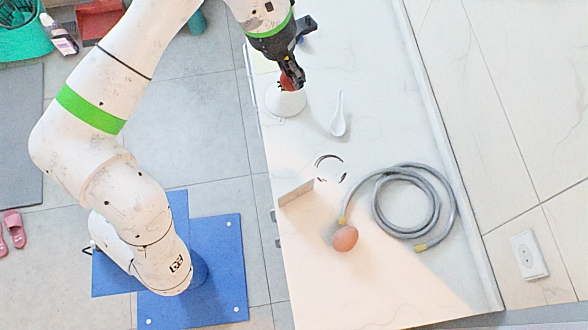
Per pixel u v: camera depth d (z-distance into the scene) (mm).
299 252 1173
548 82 774
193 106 2307
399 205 1214
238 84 2349
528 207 900
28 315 1950
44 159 777
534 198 873
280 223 1201
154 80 2366
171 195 1413
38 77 2369
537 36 782
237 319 1917
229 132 2250
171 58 2414
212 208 2110
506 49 883
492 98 966
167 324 1915
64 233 2078
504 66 900
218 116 2283
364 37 1411
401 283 1140
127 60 780
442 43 1168
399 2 1396
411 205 1213
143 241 810
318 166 1258
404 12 1382
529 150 863
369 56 1386
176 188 2148
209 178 2164
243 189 2141
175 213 1392
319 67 1375
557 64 743
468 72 1054
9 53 2351
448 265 1154
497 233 1046
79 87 770
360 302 1125
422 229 1189
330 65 1376
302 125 1305
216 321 1916
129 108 818
